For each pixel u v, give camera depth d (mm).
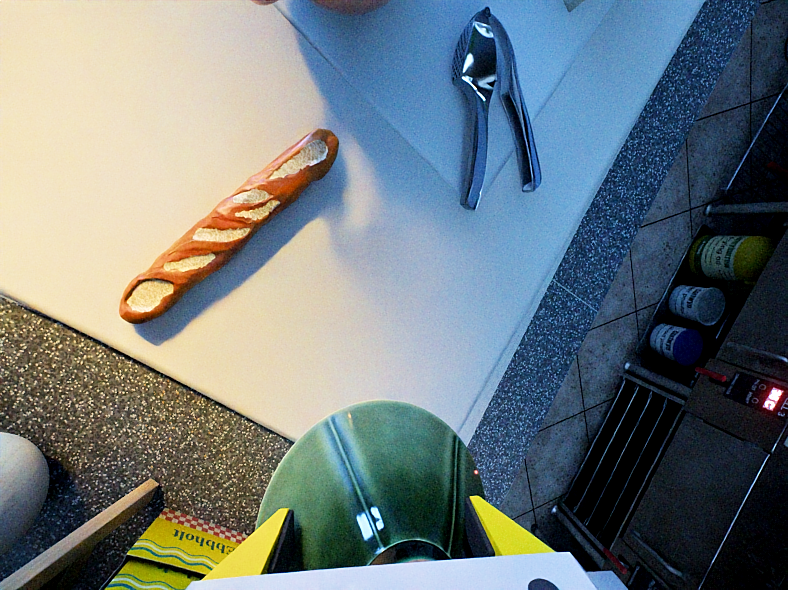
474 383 468
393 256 421
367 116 394
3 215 337
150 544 355
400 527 140
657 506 1274
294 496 163
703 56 484
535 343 488
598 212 482
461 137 419
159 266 347
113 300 364
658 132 486
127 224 358
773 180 1673
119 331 369
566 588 76
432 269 434
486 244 445
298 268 400
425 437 179
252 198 356
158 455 401
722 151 1591
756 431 1140
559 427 1604
